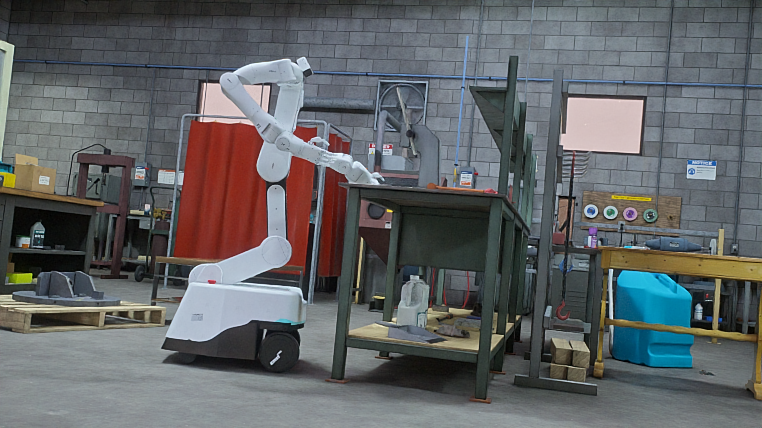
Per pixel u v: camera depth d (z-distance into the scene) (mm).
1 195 5317
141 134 11930
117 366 3312
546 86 10527
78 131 12191
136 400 2674
